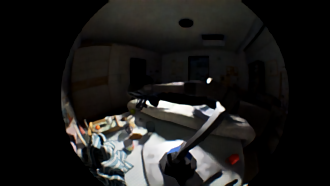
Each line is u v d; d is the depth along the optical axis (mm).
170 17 1111
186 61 3867
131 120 616
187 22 1254
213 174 165
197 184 112
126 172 154
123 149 319
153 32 1820
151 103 319
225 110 120
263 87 989
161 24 1414
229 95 107
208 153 340
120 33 1297
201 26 1400
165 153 344
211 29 1424
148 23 1266
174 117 661
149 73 3889
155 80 4464
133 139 437
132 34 1635
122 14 515
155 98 328
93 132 299
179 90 173
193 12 849
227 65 2821
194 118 586
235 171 118
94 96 1185
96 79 1191
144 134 529
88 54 660
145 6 550
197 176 158
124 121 664
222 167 198
